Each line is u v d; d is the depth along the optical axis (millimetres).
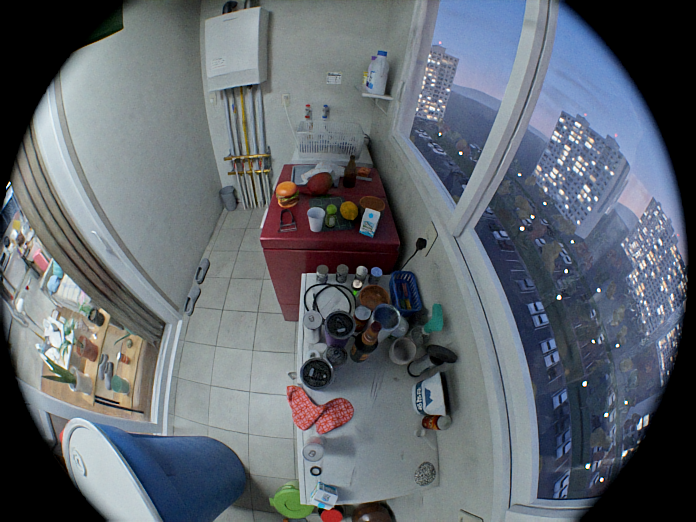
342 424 580
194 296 1506
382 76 944
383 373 697
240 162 1849
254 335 1451
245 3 564
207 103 1322
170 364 1180
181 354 1255
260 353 1380
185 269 1508
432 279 748
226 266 1773
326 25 919
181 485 317
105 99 325
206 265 1703
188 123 1186
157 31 337
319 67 1240
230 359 1317
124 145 617
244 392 1197
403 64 816
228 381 1221
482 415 384
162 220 1150
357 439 551
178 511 191
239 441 983
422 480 430
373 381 677
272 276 1060
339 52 1134
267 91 1364
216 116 1453
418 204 864
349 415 596
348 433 562
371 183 1168
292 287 1149
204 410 1057
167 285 1249
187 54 758
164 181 1096
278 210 959
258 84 1249
